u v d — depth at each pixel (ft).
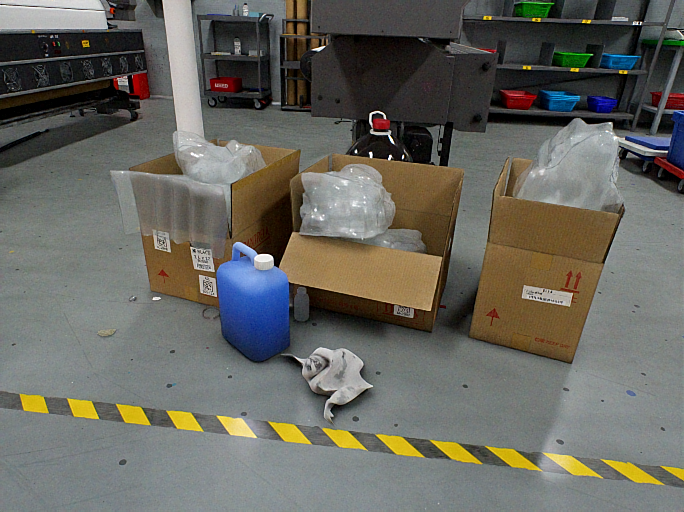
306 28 15.605
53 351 4.142
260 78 15.429
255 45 16.377
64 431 3.352
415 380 3.967
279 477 3.073
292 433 3.406
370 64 6.574
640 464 3.269
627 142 10.776
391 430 3.465
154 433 3.363
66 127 12.405
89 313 4.691
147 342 4.304
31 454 3.167
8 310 4.688
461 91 6.882
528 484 3.093
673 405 3.808
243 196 4.423
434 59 6.459
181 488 2.977
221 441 3.320
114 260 5.730
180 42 5.356
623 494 3.051
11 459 3.127
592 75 15.680
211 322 4.625
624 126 15.570
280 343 4.157
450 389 3.883
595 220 3.615
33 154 9.912
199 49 16.633
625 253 6.446
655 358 4.357
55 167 9.127
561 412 3.692
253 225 4.772
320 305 4.894
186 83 5.556
